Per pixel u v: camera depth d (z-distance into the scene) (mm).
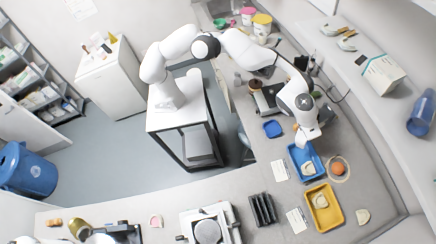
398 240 417
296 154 891
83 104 2740
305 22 725
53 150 2307
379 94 478
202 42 671
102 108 2119
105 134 2331
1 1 1178
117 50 1804
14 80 1713
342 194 741
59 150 2345
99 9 1712
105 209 905
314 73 1138
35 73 1804
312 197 767
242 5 1751
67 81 2308
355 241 615
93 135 2363
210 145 1720
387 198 666
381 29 542
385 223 612
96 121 2488
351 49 585
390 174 671
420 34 389
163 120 1140
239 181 882
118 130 2324
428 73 402
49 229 869
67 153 2287
